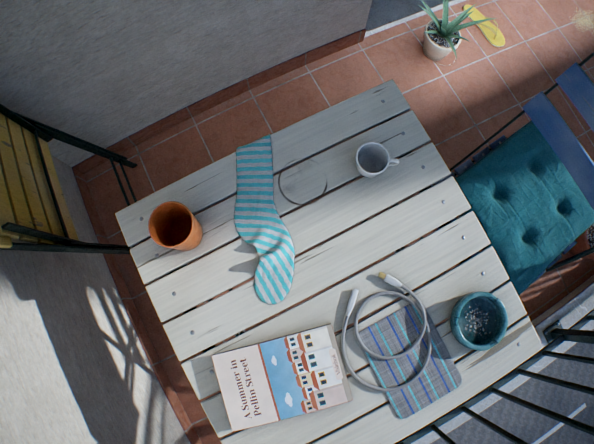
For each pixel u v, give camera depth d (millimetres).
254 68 1456
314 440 672
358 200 745
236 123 1540
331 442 662
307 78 1580
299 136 768
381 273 711
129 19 940
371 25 1630
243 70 1433
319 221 737
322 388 664
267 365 671
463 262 729
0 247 686
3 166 779
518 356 691
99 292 1188
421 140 770
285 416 654
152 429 1051
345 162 759
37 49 853
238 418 653
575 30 1667
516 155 985
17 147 872
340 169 756
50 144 1225
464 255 727
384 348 693
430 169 759
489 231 952
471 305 702
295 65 1557
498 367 688
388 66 1596
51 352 790
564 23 1673
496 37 1626
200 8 1036
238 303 708
